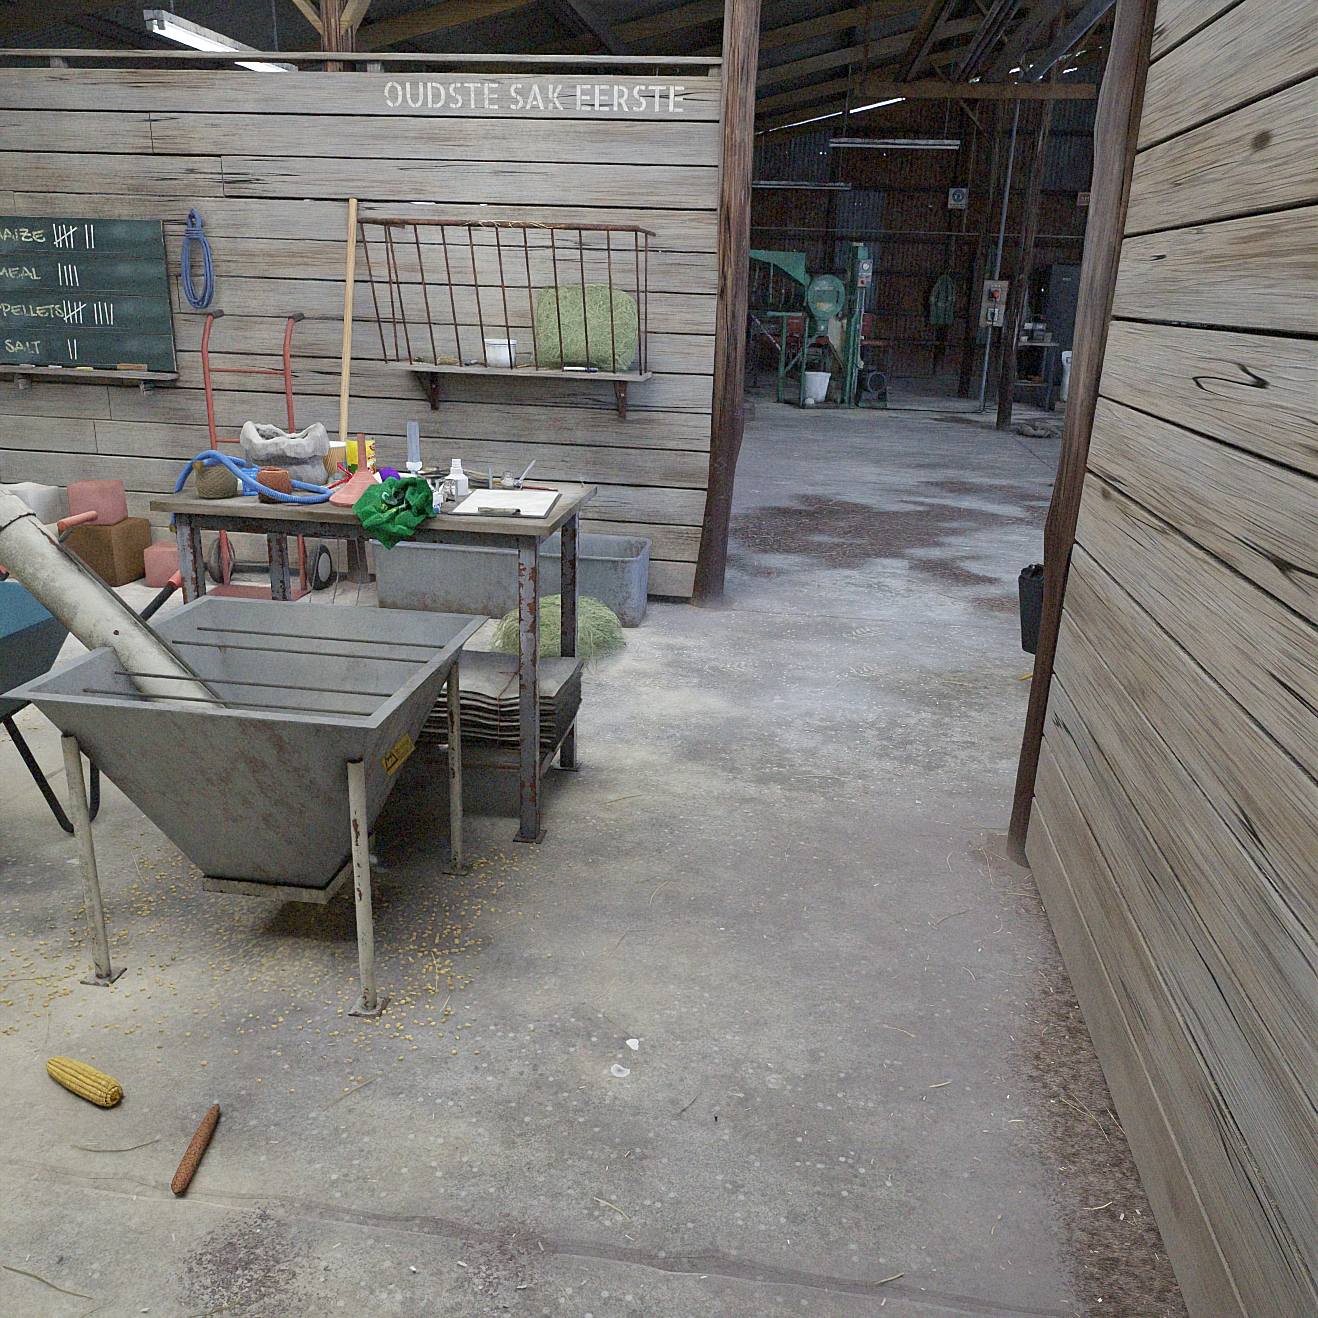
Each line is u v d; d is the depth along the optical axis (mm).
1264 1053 1316
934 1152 1812
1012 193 17403
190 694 2236
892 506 7249
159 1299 1505
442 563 4466
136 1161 1735
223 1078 1920
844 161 17612
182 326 4755
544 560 4396
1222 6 1743
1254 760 1407
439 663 2174
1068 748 2355
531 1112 1867
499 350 4413
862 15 10703
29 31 6940
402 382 4701
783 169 17781
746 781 3145
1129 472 2059
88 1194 1671
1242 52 1640
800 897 2556
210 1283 1532
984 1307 1543
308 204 4527
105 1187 1690
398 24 8006
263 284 4653
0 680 2417
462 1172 1737
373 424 4774
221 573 4876
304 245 4580
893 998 2203
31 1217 1627
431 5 8177
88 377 4883
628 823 2876
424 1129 1821
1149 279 2025
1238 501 1524
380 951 2295
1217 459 1616
